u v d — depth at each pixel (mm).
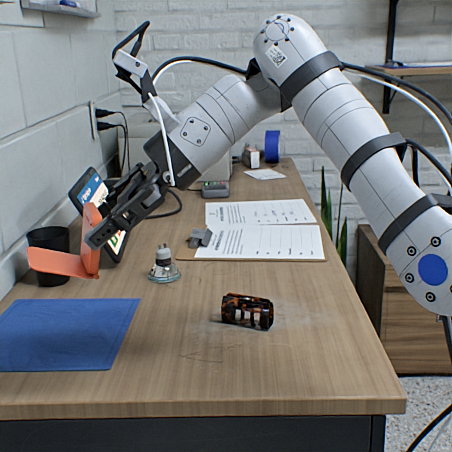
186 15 2061
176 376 776
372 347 832
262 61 639
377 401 720
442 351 2002
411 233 517
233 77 655
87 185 1202
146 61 2113
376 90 2129
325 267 1125
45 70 1310
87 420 739
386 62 2082
